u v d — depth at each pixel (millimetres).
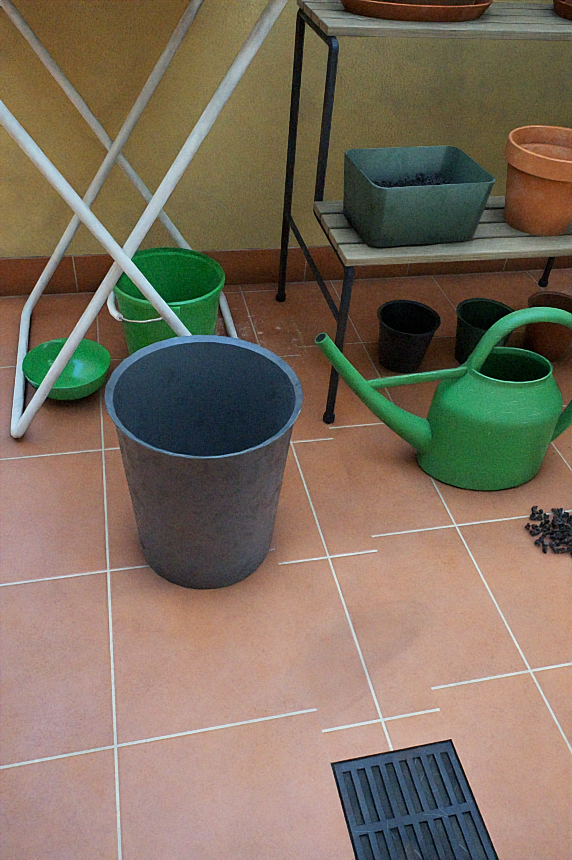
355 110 1423
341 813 787
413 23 1104
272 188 1491
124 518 1078
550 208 1134
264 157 1444
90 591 977
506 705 896
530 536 1111
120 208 1448
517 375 1194
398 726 865
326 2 1176
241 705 871
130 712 854
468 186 1062
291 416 865
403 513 1127
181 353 972
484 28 1112
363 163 1148
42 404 1260
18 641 913
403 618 981
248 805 786
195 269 1340
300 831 770
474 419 1089
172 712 858
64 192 908
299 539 1072
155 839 754
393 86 1409
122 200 1438
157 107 1338
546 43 1421
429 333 1343
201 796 789
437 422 1132
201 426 1054
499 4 1261
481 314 1457
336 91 1391
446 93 1441
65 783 789
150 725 844
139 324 1231
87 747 820
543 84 1474
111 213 1450
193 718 854
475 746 854
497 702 898
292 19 1291
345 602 994
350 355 1441
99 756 813
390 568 1044
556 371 1451
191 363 986
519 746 858
